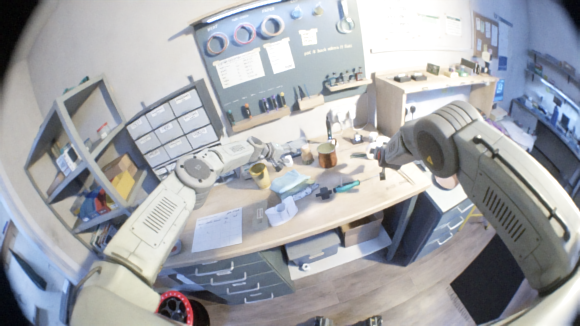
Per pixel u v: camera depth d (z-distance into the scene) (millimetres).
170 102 681
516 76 1157
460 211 776
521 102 1242
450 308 873
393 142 452
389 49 882
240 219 798
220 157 503
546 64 665
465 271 1022
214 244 720
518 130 902
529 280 78
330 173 900
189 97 696
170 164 907
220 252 690
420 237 972
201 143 839
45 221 396
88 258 725
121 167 766
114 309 51
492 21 732
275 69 851
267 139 1096
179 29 616
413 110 1107
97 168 513
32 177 311
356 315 1081
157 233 241
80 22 292
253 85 875
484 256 1024
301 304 1228
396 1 709
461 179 208
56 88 407
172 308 1209
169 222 270
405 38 861
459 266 1076
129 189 745
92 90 581
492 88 900
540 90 985
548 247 56
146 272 186
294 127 1089
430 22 795
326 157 878
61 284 813
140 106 767
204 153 470
